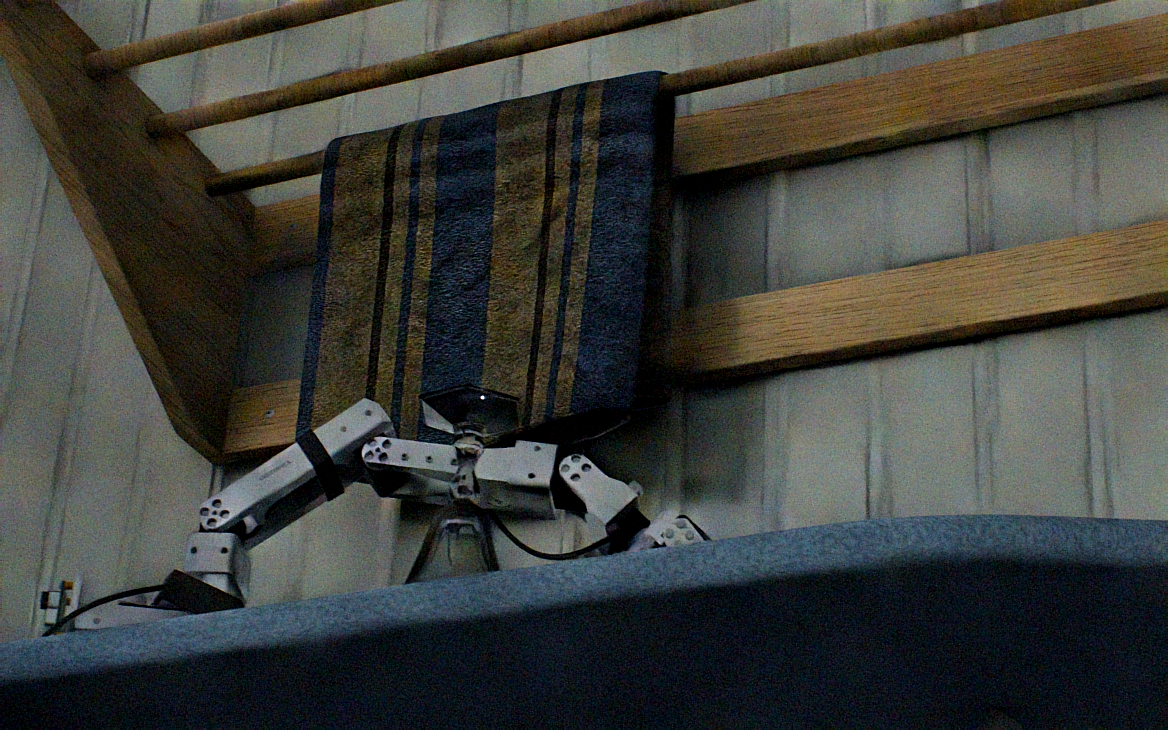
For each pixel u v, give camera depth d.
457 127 1.943
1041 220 1.820
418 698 1.454
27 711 1.501
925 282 1.812
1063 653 1.354
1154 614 1.303
